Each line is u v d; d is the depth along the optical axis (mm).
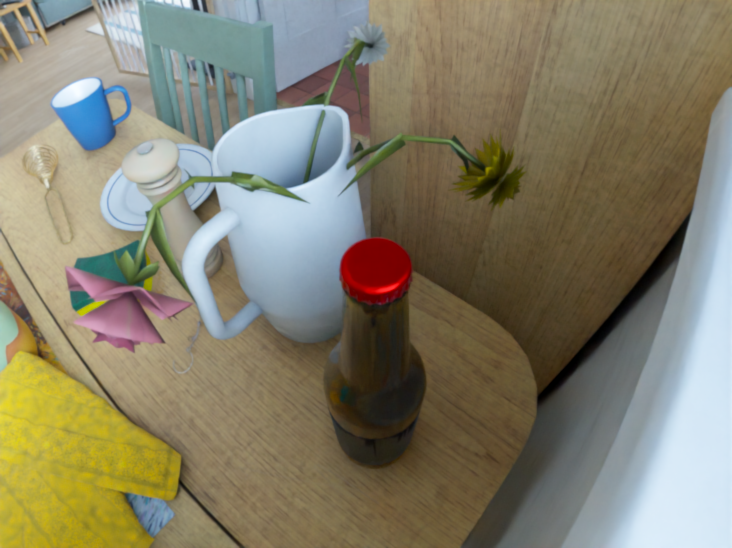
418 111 398
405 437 266
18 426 297
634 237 330
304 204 252
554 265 415
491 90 332
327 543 292
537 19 266
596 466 228
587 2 235
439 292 428
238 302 423
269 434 344
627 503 67
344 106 1949
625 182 305
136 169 318
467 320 408
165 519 297
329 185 255
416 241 543
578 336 458
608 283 381
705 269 98
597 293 399
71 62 2516
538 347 521
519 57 296
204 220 492
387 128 441
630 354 306
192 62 2273
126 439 317
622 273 362
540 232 399
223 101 676
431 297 424
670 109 245
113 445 312
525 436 339
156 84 771
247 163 314
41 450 293
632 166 292
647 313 323
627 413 93
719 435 71
